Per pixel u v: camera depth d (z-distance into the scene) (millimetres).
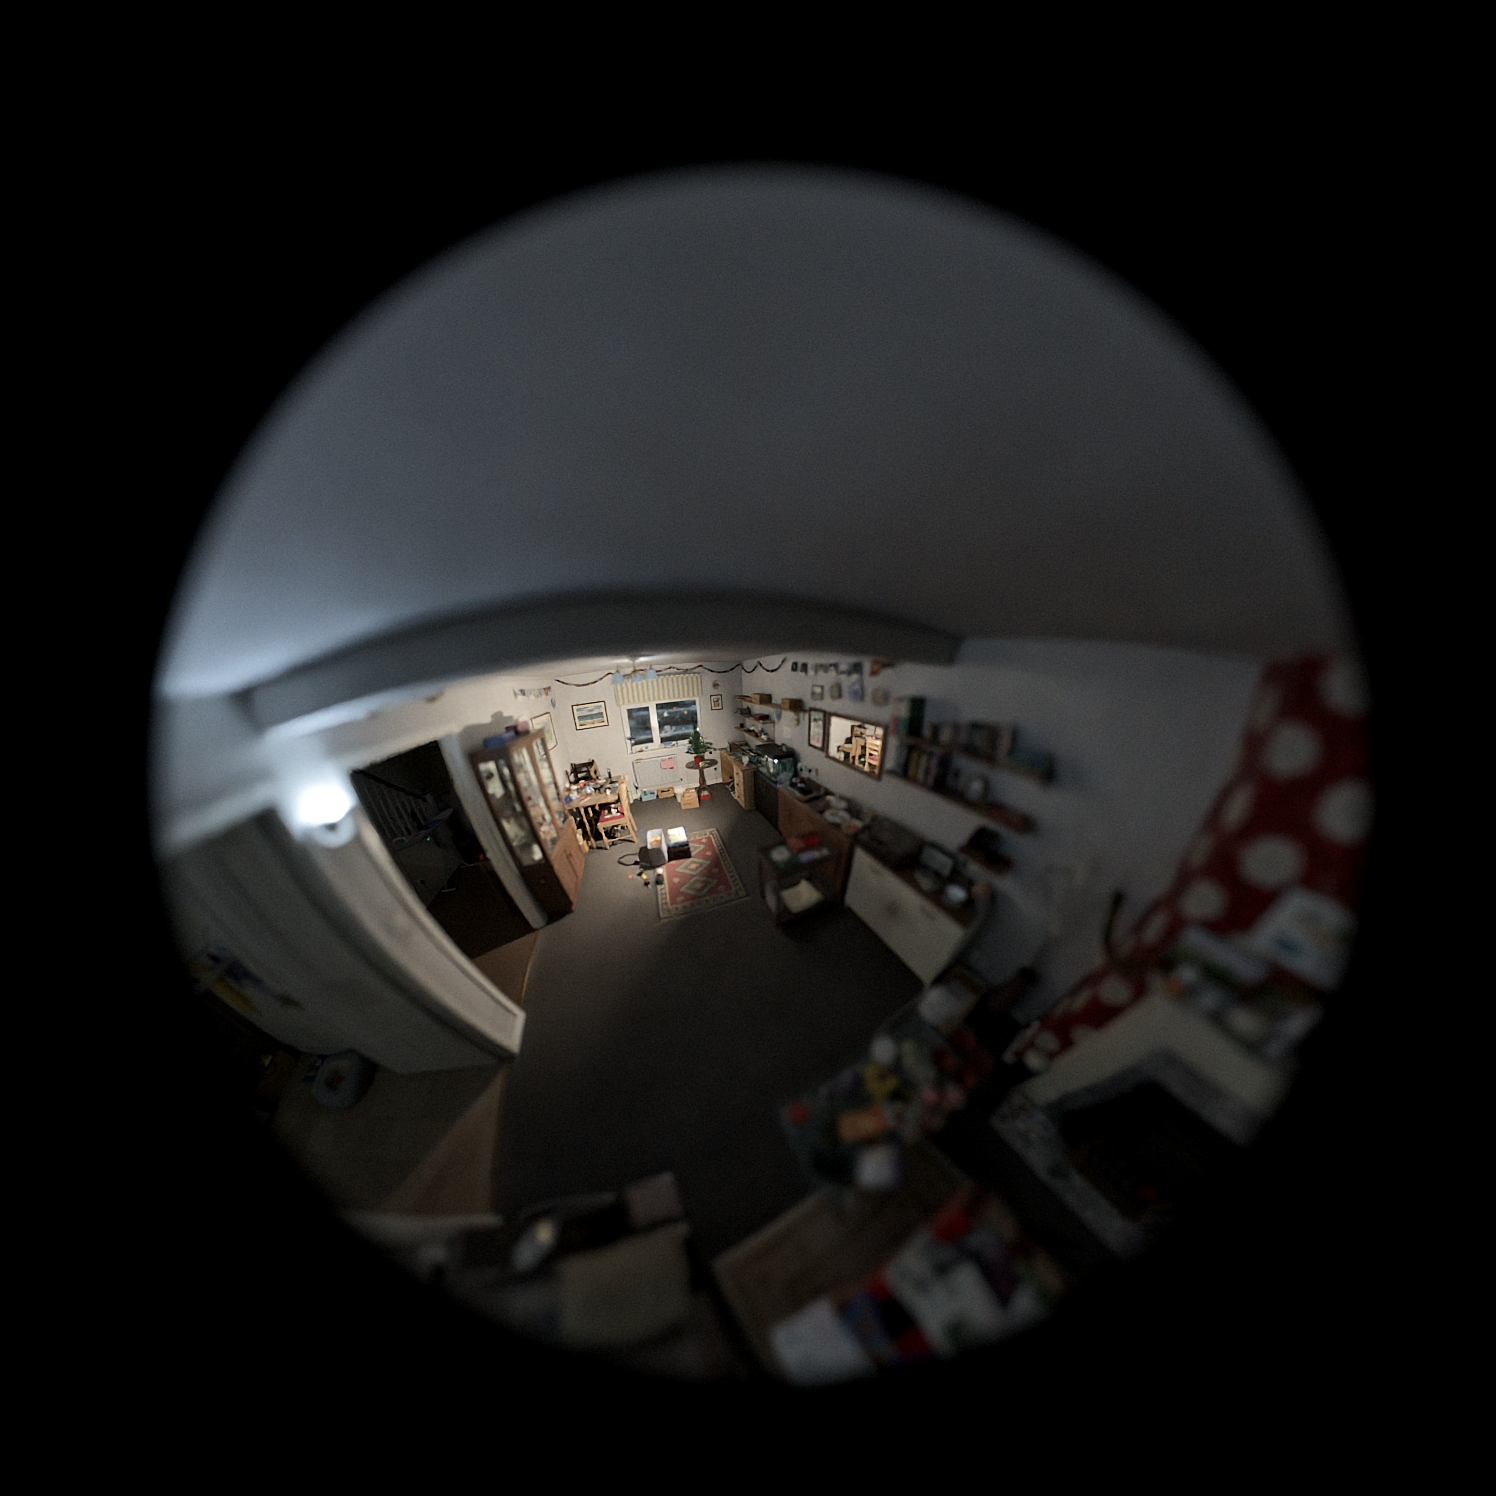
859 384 105
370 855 552
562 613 585
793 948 1946
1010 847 1221
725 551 466
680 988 1608
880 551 440
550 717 3203
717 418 148
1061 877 943
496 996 1028
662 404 123
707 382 107
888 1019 1321
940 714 1557
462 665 496
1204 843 328
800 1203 466
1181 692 408
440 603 350
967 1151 524
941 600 696
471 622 472
